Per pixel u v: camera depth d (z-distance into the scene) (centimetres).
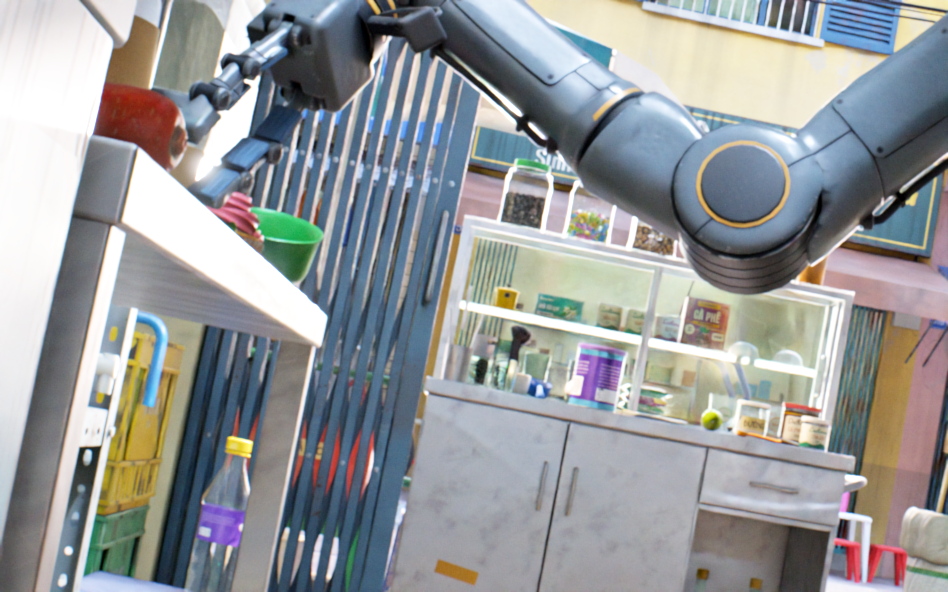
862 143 124.4
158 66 144.0
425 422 488.5
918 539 314.3
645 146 125.0
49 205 57.9
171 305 136.9
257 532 162.3
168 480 338.6
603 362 501.6
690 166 123.2
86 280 65.8
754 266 122.1
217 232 90.6
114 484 252.2
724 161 122.8
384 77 363.7
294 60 125.5
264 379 351.8
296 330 142.6
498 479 488.8
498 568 484.5
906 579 319.5
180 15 145.0
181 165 127.2
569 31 590.6
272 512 162.8
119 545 266.5
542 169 549.4
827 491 502.0
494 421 491.5
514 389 507.9
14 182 53.0
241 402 349.6
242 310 118.3
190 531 342.0
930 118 125.3
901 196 126.9
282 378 165.2
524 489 489.4
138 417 262.8
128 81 93.0
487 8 130.7
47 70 54.6
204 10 145.4
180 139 79.9
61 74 56.5
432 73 747.2
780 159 122.9
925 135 125.3
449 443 488.5
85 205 65.9
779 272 124.3
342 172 653.6
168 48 144.4
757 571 554.5
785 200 121.7
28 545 63.8
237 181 121.5
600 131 125.9
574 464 492.7
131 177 66.5
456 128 364.2
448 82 751.4
